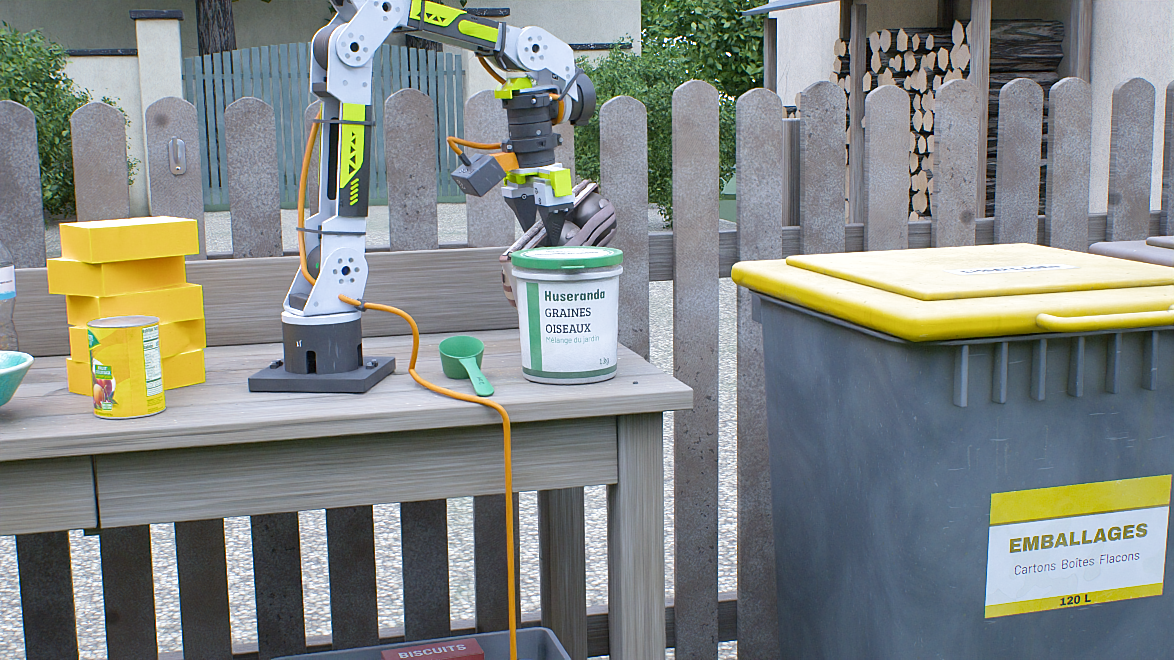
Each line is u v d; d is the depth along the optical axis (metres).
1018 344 1.553
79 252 1.602
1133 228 2.400
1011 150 2.322
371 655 1.926
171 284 1.684
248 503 1.542
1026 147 2.327
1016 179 2.332
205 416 1.524
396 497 1.581
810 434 1.817
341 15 1.679
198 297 1.681
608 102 2.148
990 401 1.558
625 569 1.656
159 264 1.665
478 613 2.224
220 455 1.527
